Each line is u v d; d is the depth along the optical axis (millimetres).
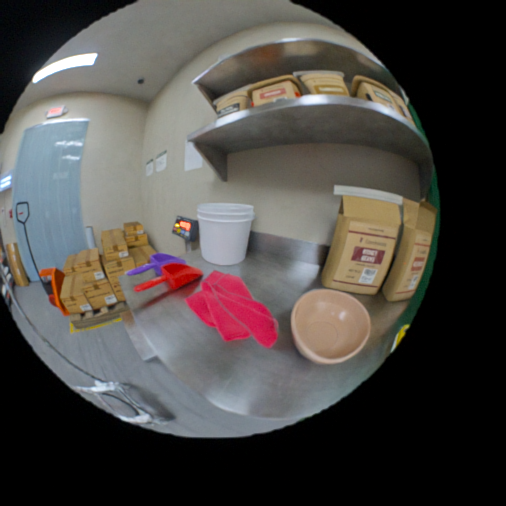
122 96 1182
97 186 1319
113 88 922
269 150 518
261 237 576
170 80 1090
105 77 613
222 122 355
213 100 532
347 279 211
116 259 887
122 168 1569
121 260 890
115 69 566
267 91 286
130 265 954
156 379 269
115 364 254
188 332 187
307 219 445
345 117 151
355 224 205
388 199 126
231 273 416
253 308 240
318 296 192
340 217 257
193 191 923
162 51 558
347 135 221
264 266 450
